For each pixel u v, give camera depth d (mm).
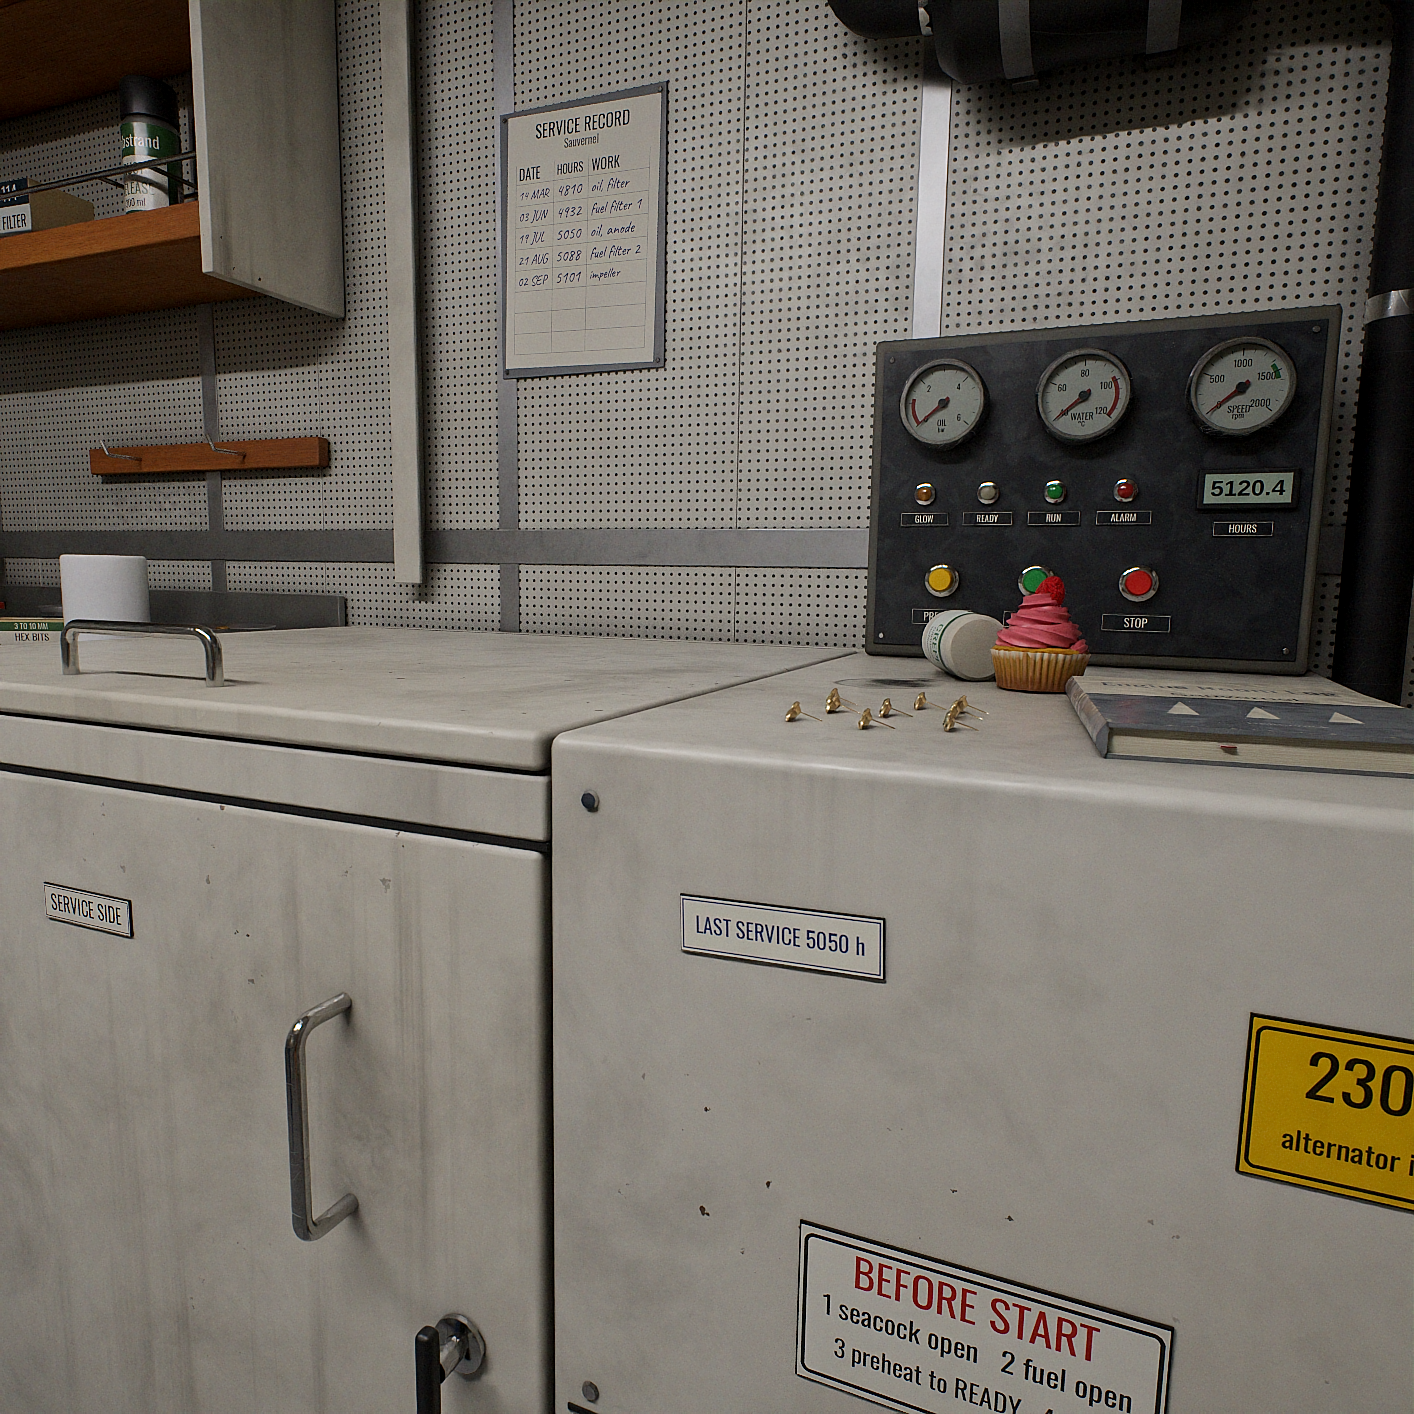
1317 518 773
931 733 465
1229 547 798
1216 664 814
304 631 1157
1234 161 876
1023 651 635
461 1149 497
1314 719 423
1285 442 774
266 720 515
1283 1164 343
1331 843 327
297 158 1200
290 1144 489
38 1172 650
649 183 1097
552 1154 486
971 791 373
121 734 566
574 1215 474
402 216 1198
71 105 1454
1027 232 951
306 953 525
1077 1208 375
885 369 892
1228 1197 353
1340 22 834
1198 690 532
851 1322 418
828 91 1011
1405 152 770
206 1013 563
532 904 461
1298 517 776
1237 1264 354
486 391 1221
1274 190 867
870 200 1007
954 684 688
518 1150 482
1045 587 646
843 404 1043
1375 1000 327
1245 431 764
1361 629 808
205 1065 569
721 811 416
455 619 1281
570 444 1182
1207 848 342
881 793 387
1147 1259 367
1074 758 405
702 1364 454
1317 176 853
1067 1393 384
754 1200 432
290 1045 482
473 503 1248
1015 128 945
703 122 1069
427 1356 479
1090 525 838
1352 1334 342
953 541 886
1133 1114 363
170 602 1470
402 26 1166
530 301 1176
